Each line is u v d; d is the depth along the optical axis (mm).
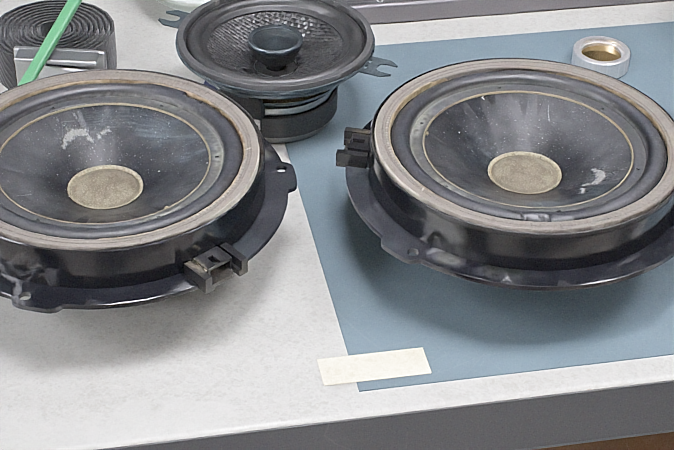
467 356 720
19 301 678
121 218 708
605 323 741
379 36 957
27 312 740
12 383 700
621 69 918
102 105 778
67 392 696
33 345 721
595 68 915
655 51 948
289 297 753
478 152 771
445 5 969
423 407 694
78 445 670
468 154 766
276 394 698
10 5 979
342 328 734
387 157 735
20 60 859
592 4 989
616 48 933
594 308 750
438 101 784
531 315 745
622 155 753
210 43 860
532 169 758
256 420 684
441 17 973
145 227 689
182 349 721
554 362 718
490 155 773
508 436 712
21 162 744
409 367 713
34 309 676
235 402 693
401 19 969
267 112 846
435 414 695
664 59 940
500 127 783
